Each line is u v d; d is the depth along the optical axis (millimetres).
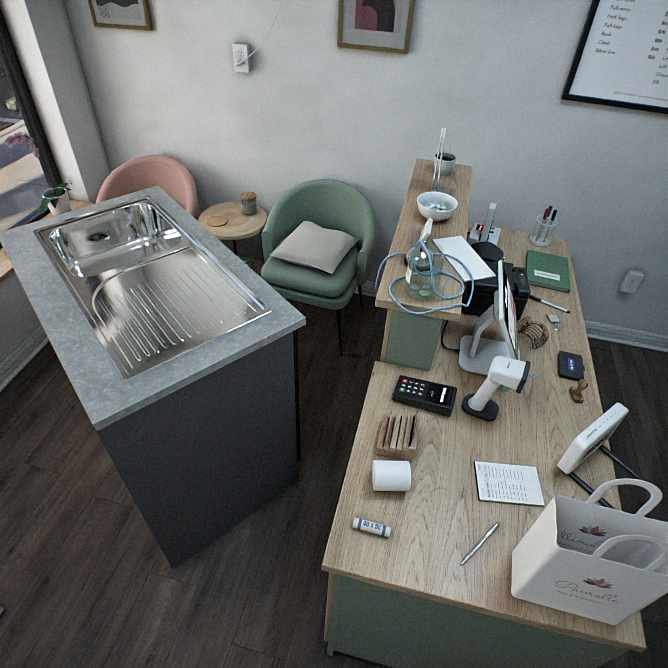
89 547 1689
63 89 2236
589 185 2102
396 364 1379
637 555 877
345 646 1349
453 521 1038
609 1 1644
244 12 1979
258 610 1563
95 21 2129
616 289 2408
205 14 2021
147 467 1252
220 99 2262
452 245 1409
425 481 1108
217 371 1220
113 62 2264
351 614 1132
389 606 1029
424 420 1236
